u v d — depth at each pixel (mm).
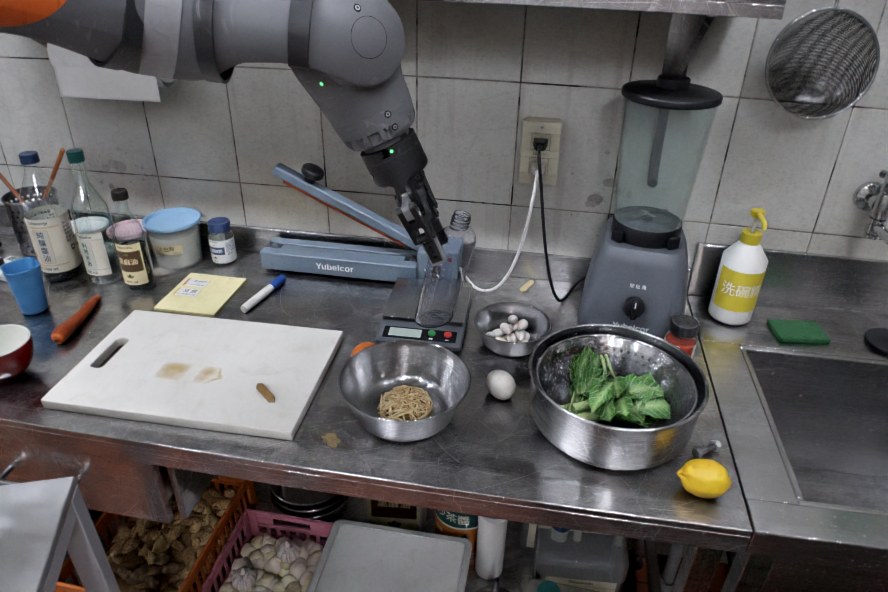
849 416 1248
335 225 1458
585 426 889
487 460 948
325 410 1035
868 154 1187
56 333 1159
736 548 864
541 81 1226
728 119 1201
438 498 911
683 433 905
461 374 1035
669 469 939
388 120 757
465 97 1265
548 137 1231
